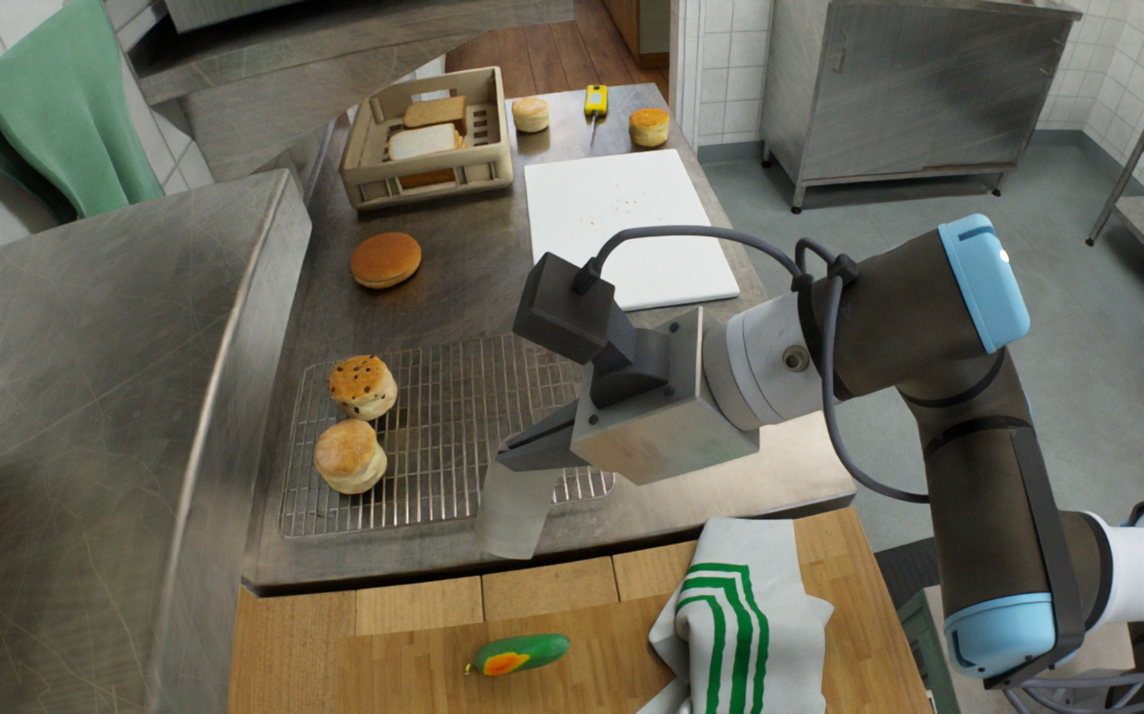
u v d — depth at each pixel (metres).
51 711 0.087
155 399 0.140
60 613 0.102
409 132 1.009
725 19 2.114
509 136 1.100
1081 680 0.238
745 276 0.827
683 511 0.610
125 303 0.165
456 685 0.504
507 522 0.493
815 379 0.284
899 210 2.366
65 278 0.177
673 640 0.517
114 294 0.169
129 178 0.380
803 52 1.947
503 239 0.901
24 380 0.147
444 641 0.531
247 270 0.171
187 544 0.118
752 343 0.301
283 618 0.545
